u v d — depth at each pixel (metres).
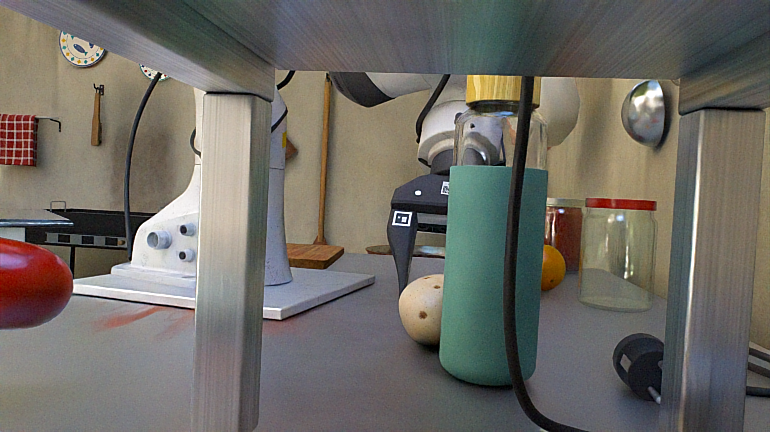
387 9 0.179
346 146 2.749
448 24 0.192
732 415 0.233
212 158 0.257
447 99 0.624
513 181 0.294
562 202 1.045
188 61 0.194
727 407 0.233
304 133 2.771
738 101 0.216
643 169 0.994
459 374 0.397
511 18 0.182
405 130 2.711
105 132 2.898
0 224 1.652
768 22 0.173
